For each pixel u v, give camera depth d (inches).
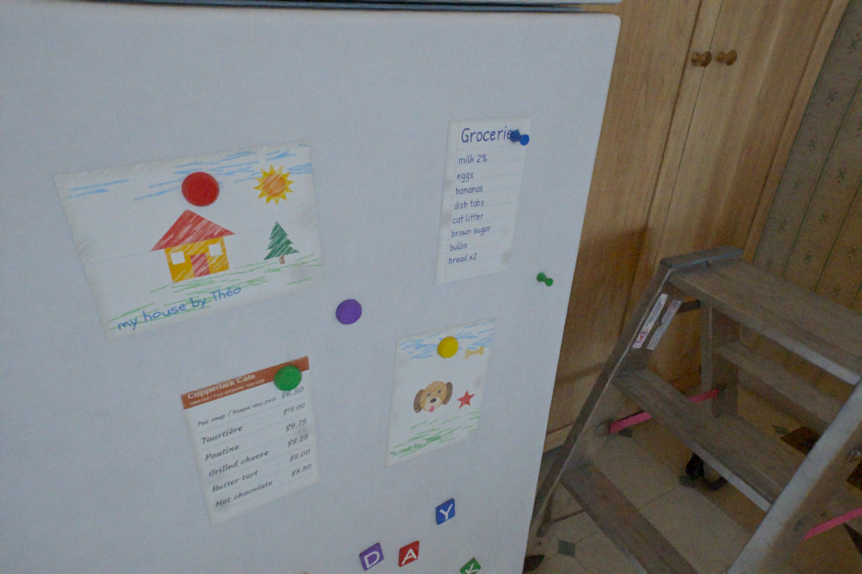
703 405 58.80
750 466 40.21
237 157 20.28
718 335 52.57
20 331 19.18
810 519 37.70
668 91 50.17
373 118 22.29
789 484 36.53
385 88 22.03
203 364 23.03
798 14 54.65
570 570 56.41
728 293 43.10
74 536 23.39
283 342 24.50
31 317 19.16
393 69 21.88
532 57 24.89
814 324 39.75
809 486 35.68
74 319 19.85
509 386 33.88
